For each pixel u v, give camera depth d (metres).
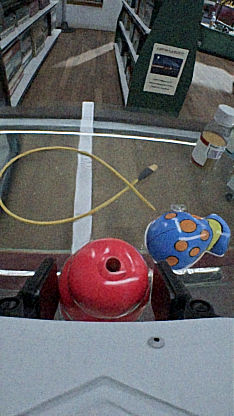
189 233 0.191
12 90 1.802
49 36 3.106
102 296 0.096
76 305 0.111
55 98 2.072
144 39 1.740
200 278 0.804
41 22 2.383
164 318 0.097
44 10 2.381
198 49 4.327
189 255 0.192
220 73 3.565
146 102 1.915
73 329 0.050
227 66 4.042
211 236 0.203
